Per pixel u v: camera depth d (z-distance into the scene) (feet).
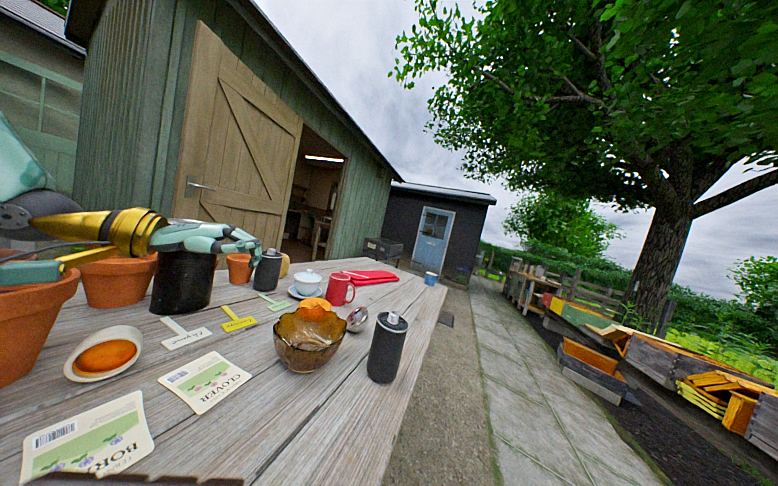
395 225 20.758
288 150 6.657
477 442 3.541
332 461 0.768
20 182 0.575
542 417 4.574
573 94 11.176
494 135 13.080
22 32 8.672
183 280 1.302
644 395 6.951
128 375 0.882
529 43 10.060
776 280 49.138
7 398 0.693
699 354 5.537
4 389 0.714
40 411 0.684
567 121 11.715
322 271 3.113
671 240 11.471
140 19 4.446
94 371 0.824
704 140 7.444
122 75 4.998
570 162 16.370
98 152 6.127
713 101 5.482
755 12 4.874
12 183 0.564
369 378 1.228
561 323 10.523
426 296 3.309
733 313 26.858
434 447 3.252
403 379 1.298
